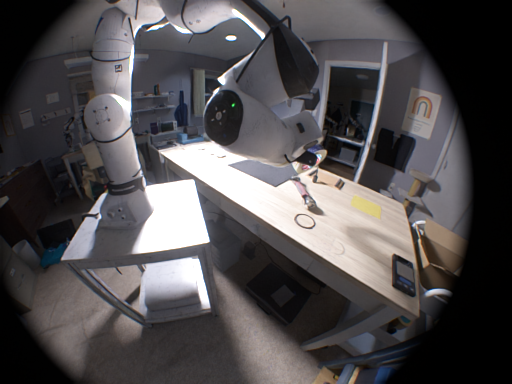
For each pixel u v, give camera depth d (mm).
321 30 1241
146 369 446
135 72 2041
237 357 558
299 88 170
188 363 515
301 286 844
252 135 169
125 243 362
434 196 1034
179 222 455
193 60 2603
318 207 526
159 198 570
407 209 1363
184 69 2595
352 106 3808
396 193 1491
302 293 800
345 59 1404
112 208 395
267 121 173
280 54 140
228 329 703
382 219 441
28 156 1298
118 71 252
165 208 515
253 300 870
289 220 466
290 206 534
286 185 678
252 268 1098
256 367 505
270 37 140
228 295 905
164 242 381
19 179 803
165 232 414
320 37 1423
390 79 1078
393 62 944
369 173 1769
